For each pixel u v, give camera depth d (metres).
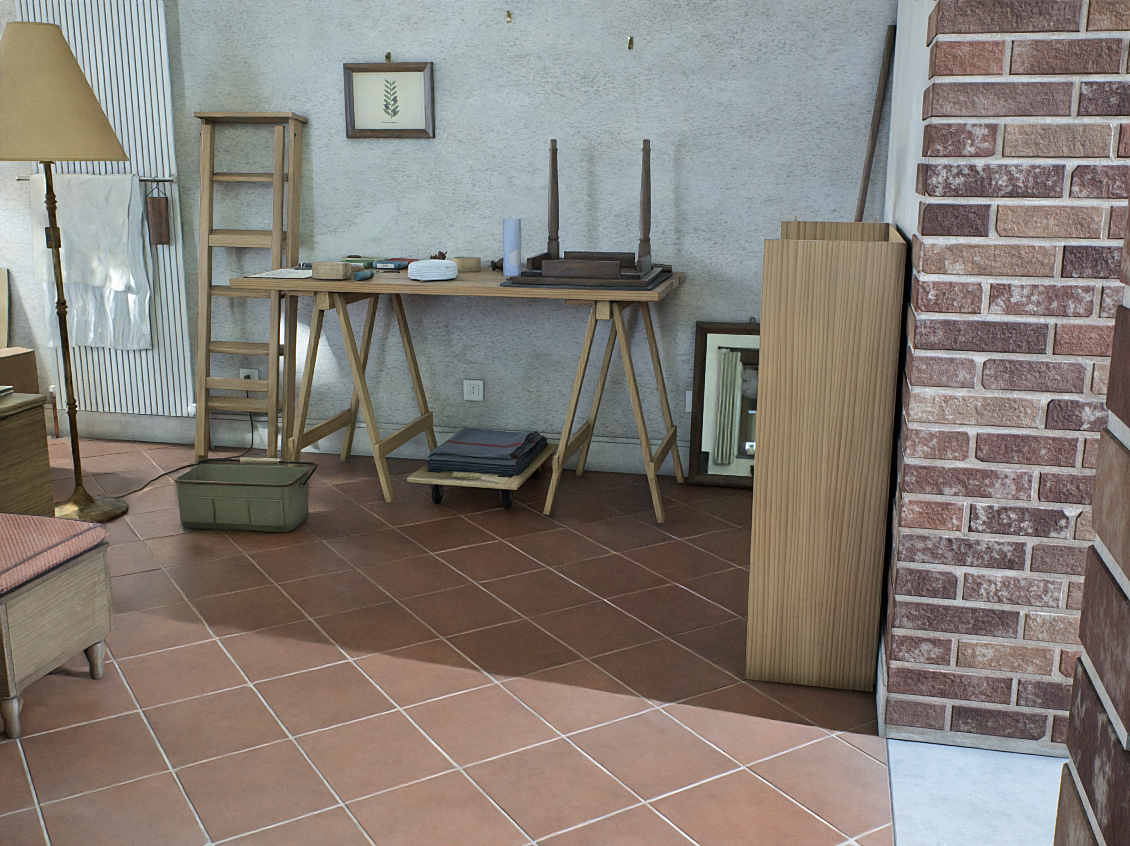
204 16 4.453
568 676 2.712
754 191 4.129
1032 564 2.275
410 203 4.435
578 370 3.760
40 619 2.435
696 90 4.096
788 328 2.492
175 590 3.242
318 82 4.409
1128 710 0.586
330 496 4.143
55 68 3.507
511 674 2.724
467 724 2.481
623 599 3.188
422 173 4.397
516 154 4.297
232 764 2.313
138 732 2.442
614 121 4.186
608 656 2.824
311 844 2.046
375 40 4.321
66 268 4.643
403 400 4.631
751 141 4.092
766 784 2.249
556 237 4.034
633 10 4.083
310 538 3.687
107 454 4.712
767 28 3.994
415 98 4.324
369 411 3.979
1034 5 2.050
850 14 3.923
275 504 3.705
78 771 2.285
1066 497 2.231
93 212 4.567
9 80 3.460
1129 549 0.597
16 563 2.359
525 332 4.448
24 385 4.388
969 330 2.201
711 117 4.105
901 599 2.355
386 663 2.779
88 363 4.822
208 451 4.768
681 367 4.338
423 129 4.340
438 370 4.566
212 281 4.705
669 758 2.344
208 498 3.730
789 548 2.604
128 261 4.575
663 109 4.137
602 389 4.294
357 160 4.444
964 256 2.174
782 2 3.964
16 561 2.372
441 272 3.851
